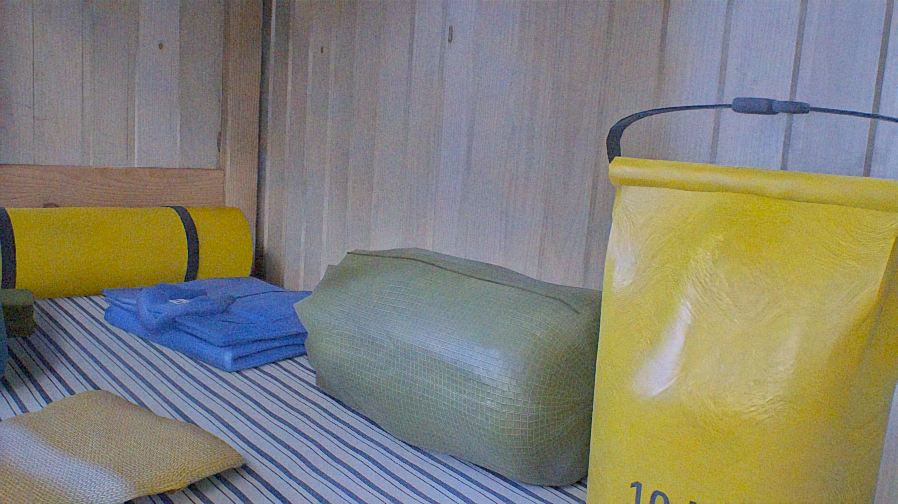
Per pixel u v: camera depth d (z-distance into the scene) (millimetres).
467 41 1244
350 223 1542
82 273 1359
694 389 533
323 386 927
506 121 1182
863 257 525
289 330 1102
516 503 742
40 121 1573
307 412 934
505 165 1191
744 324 538
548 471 720
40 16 1545
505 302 746
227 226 1525
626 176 639
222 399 962
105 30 1610
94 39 1601
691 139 939
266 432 872
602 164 1054
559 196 1106
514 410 696
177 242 1455
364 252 934
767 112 573
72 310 1310
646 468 556
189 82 1724
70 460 702
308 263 1661
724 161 915
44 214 1355
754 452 517
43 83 1563
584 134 1066
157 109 1693
